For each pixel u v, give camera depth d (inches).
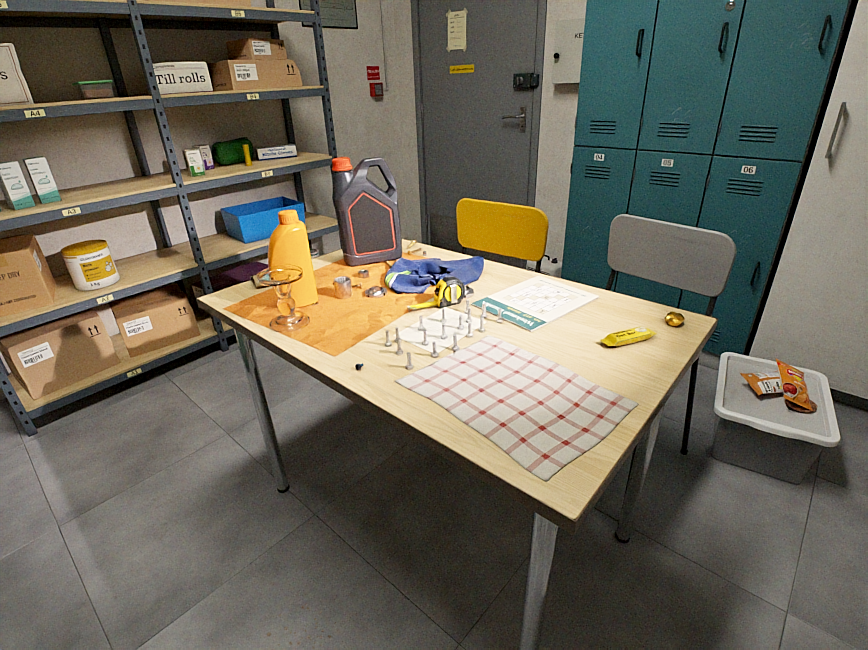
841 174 61.27
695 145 71.46
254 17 81.08
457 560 52.05
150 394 83.24
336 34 112.86
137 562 53.04
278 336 40.65
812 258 66.99
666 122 72.91
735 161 68.65
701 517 55.48
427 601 47.97
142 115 87.67
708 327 38.96
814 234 65.78
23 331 75.16
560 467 25.66
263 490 62.36
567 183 108.61
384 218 53.42
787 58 60.18
